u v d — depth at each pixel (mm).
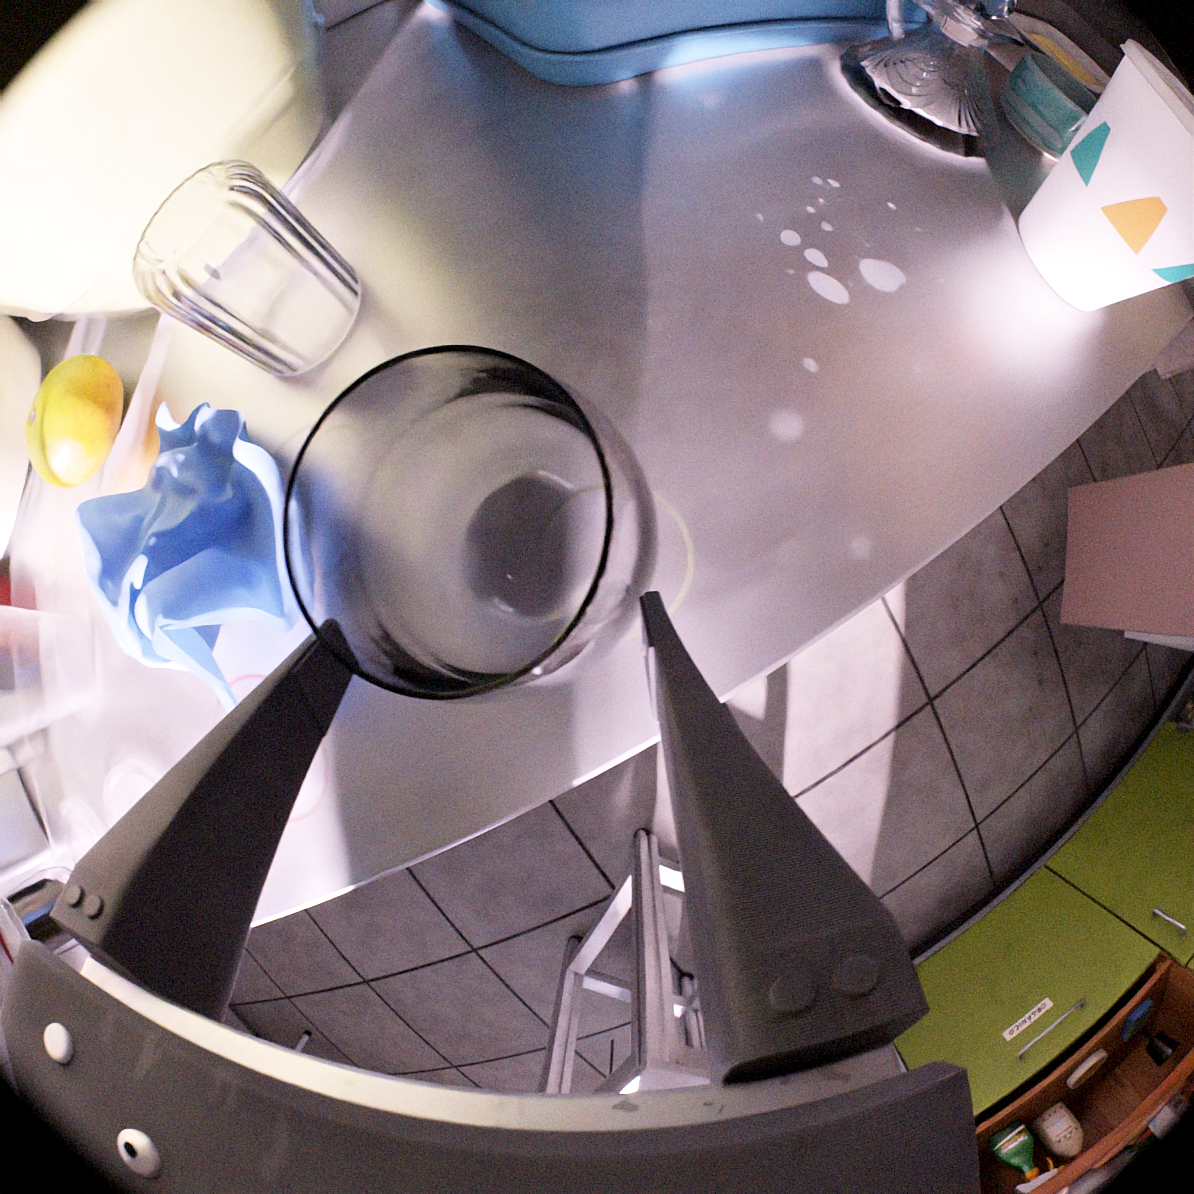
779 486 204
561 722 207
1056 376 198
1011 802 1019
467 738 209
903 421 202
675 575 205
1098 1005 429
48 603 219
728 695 206
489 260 207
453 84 207
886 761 1031
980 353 200
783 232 202
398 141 208
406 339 208
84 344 217
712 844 56
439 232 207
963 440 201
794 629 204
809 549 204
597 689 207
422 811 210
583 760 207
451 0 173
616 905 913
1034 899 837
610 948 1054
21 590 221
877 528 203
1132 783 853
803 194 202
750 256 203
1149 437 988
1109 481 717
